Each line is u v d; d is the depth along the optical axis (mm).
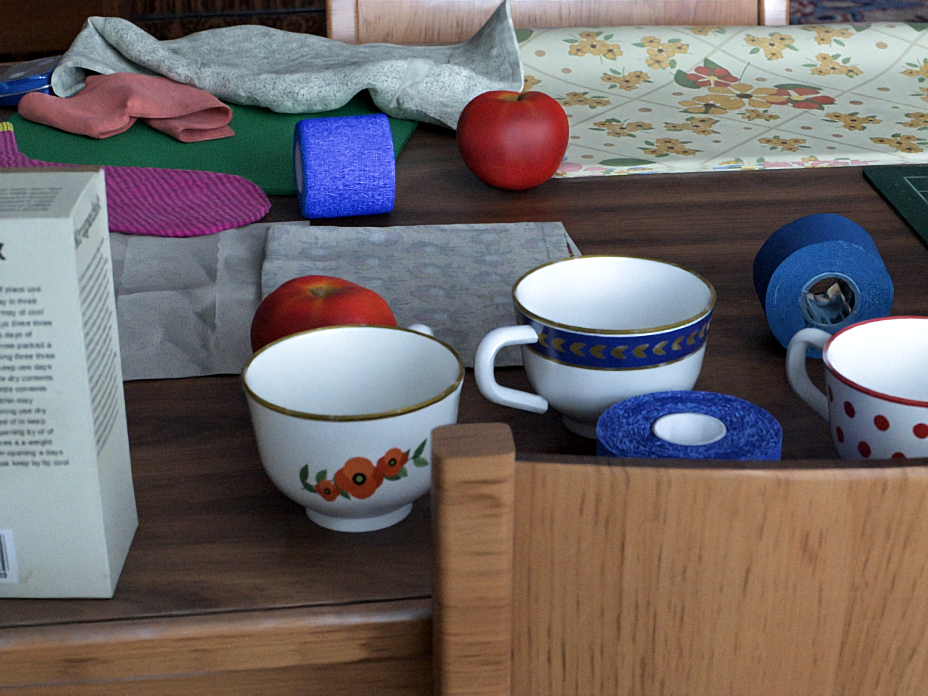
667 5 1566
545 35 1348
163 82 1240
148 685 767
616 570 656
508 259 1015
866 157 1202
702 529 646
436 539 638
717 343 942
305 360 782
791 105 1292
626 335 798
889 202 1134
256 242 1031
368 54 1277
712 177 1162
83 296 660
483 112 1089
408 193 1112
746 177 1166
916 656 697
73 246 642
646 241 1060
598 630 674
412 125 1213
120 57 1272
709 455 753
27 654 678
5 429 668
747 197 1133
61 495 683
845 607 675
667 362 814
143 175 1098
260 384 760
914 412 754
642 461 641
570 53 1334
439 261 1008
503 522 635
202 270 991
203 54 1287
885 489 642
